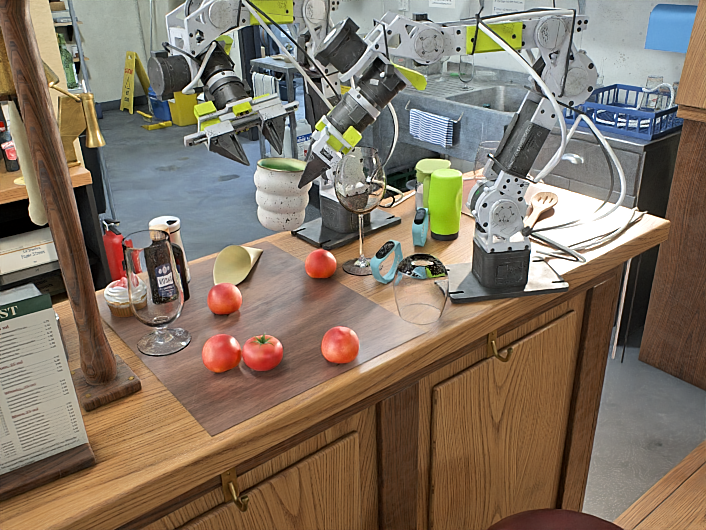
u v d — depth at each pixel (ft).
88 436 2.800
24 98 2.465
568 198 5.073
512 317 3.781
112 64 23.576
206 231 13.745
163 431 2.814
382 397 3.707
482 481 4.777
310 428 3.420
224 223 14.104
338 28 3.140
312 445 3.563
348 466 3.748
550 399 5.014
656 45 9.108
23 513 2.430
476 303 3.703
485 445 4.633
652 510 6.827
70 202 2.680
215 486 3.139
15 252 6.977
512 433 4.819
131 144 19.877
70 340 3.485
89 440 2.777
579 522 3.591
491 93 11.530
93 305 2.895
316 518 3.724
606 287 4.942
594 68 3.342
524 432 4.929
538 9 3.338
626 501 6.945
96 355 2.966
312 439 3.547
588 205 4.932
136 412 2.933
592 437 5.697
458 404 4.244
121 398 3.027
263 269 4.157
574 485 5.798
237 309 3.646
